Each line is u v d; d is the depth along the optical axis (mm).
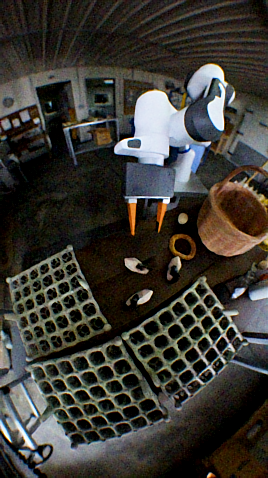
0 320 820
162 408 153
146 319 320
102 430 114
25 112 1659
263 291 294
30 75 956
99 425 122
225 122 2409
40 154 2909
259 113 1333
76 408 159
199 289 377
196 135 188
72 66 1170
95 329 329
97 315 323
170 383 227
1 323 806
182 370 225
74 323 307
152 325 339
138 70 1765
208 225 401
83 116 2615
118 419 141
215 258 455
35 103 1622
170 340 275
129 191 274
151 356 254
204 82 137
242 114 1788
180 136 224
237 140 2432
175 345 266
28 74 890
